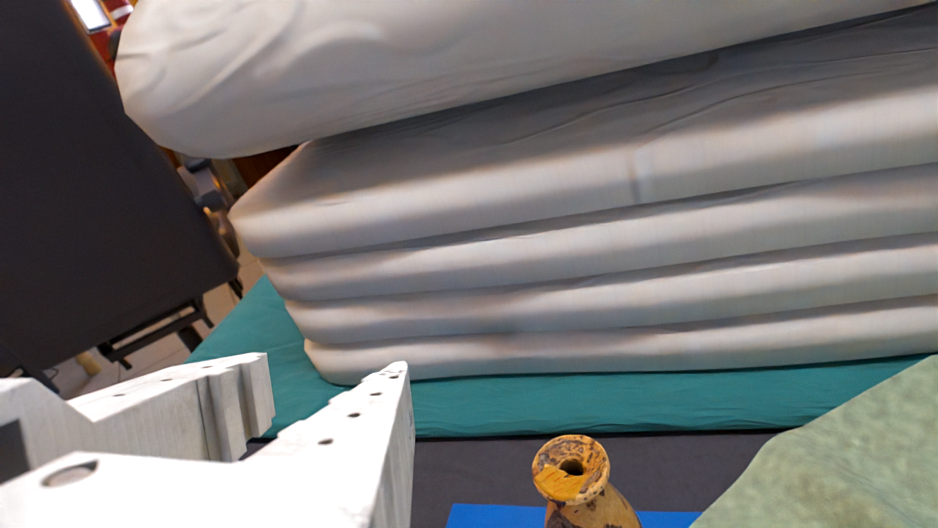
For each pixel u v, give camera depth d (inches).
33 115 36.91
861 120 10.51
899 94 10.50
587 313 14.50
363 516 2.03
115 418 3.29
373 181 14.92
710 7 10.26
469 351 16.54
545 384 16.23
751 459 13.14
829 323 13.09
